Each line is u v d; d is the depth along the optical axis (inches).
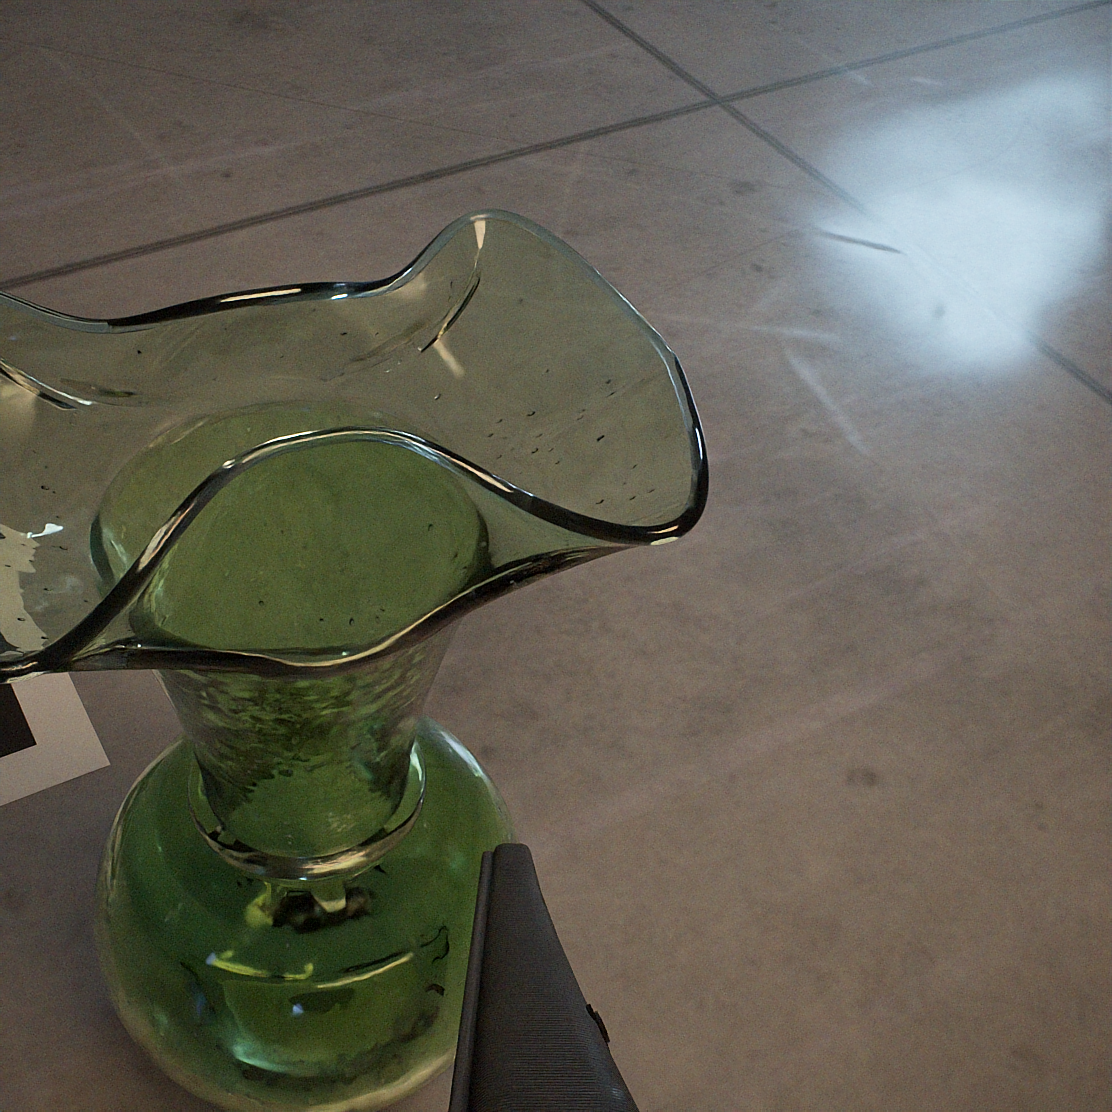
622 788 12.69
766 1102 10.82
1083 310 18.37
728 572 14.64
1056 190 20.37
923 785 12.98
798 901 12.05
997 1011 11.49
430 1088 10.69
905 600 14.56
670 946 11.66
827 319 17.79
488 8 22.85
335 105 20.40
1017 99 22.15
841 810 12.72
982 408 16.81
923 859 12.43
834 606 14.43
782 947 11.74
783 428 16.28
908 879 12.28
